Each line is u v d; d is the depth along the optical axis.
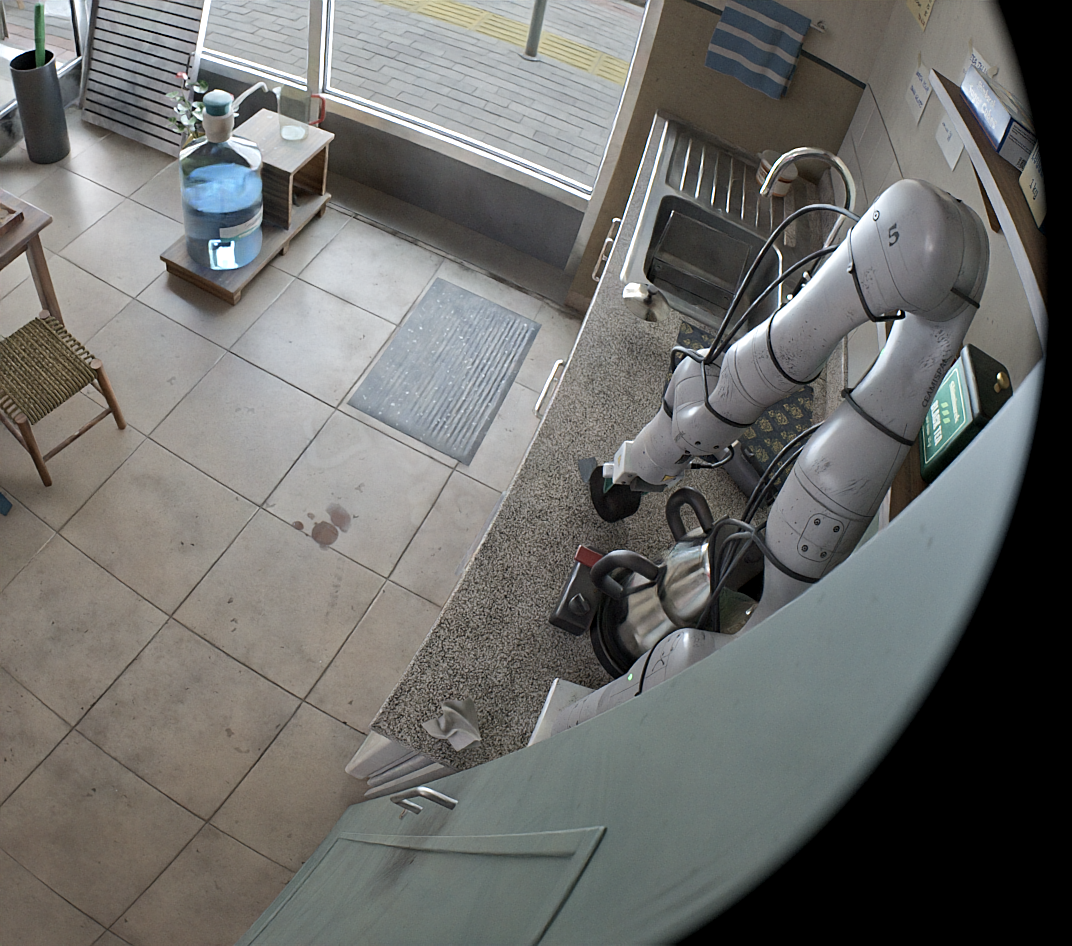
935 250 0.280
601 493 0.906
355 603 1.677
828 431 0.387
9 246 1.915
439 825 0.450
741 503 0.903
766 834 0.098
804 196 1.494
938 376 0.314
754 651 0.181
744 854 0.100
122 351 2.271
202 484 1.932
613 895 0.144
